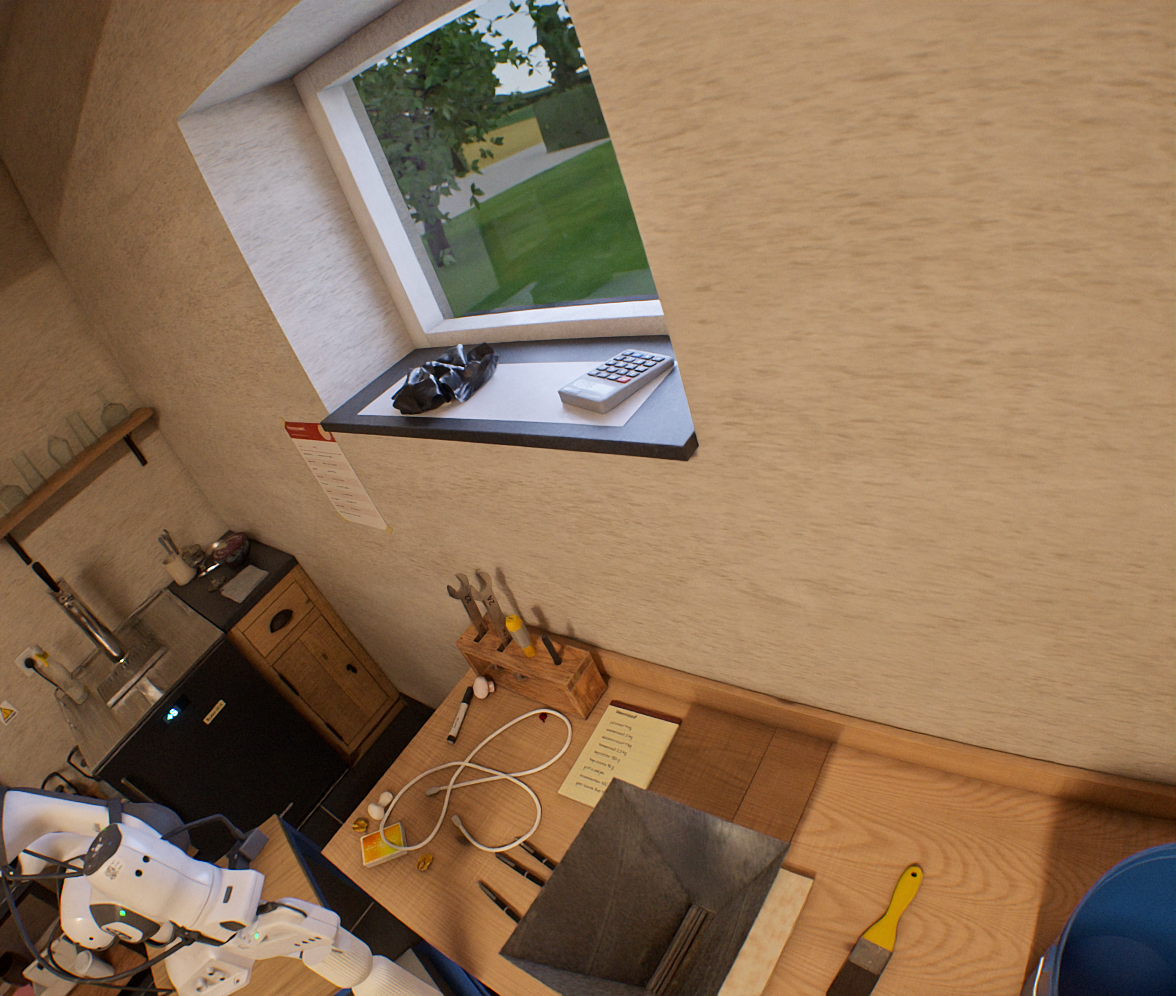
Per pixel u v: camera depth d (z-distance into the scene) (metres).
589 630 1.204
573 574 1.099
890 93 0.395
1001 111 0.357
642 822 0.744
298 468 1.496
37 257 1.632
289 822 2.032
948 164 0.406
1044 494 0.530
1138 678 0.577
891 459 0.611
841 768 0.934
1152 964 0.513
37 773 1.762
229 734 1.836
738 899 0.669
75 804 0.613
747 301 0.589
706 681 1.080
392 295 1.284
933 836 0.791
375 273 1.250
